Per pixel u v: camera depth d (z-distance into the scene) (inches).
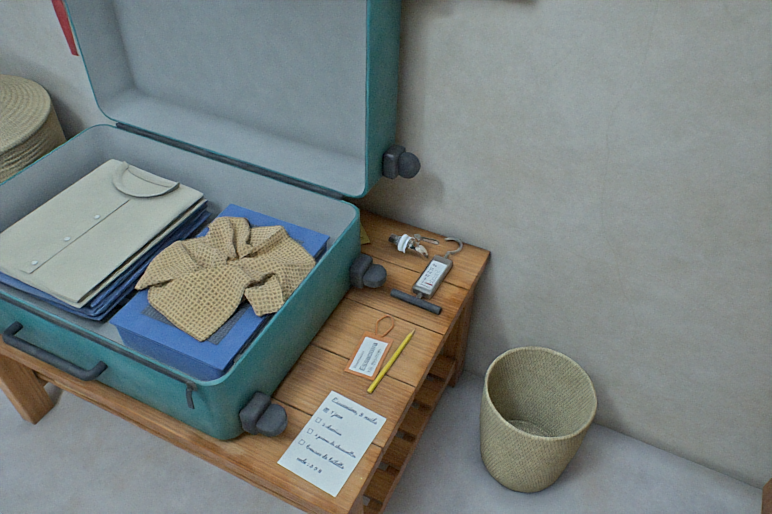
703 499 53.83
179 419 38.95
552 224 46.73
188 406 34.74
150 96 55.14
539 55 39.07
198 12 47.33
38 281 42.84
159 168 53.04
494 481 54.79
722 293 43.93
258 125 51.35
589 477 55.11
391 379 42.10
